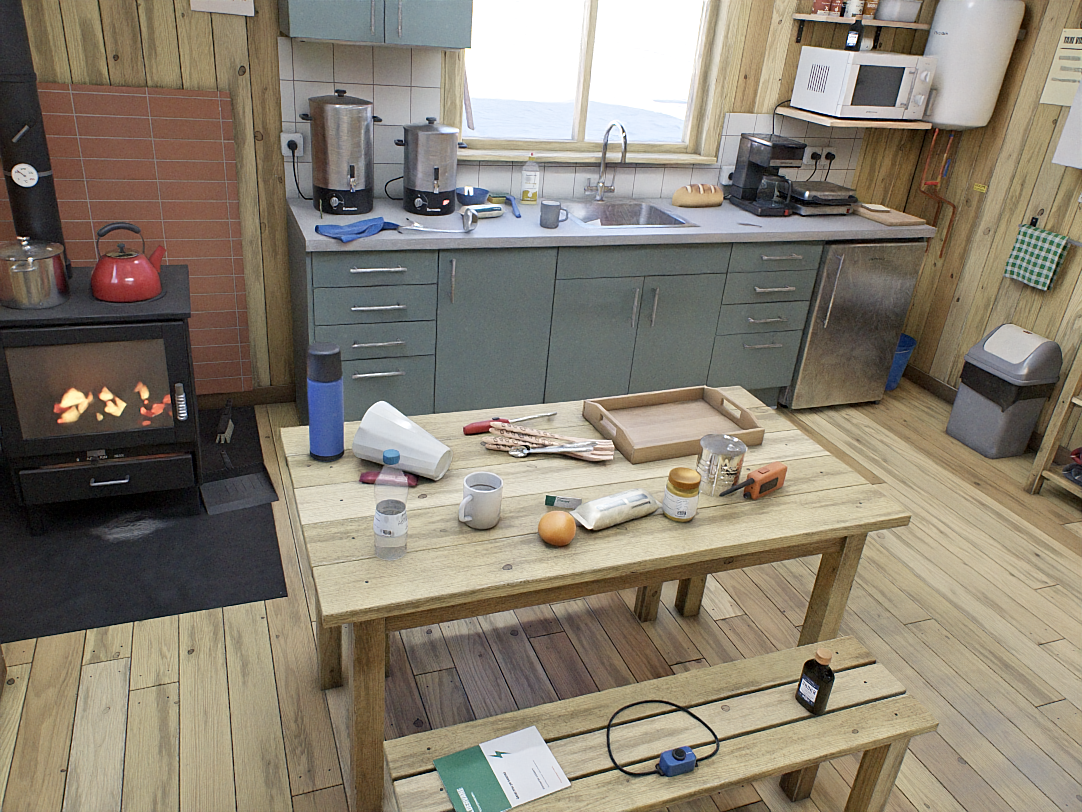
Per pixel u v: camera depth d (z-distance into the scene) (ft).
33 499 8.820
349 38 9.641
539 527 5.488
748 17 12.368
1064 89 12.098
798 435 7.274
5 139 8.275
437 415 7.052
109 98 9.920
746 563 6.132
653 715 5.625
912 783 7.142
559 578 5.274
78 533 9.230
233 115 10.526
